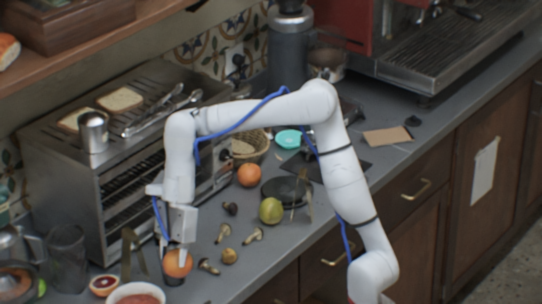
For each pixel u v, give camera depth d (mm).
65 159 2499
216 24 3137
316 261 2842
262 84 3391
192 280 2596
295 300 2820
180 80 2801
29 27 2378
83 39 2438
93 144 2484
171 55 3018
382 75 3297
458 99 3334
